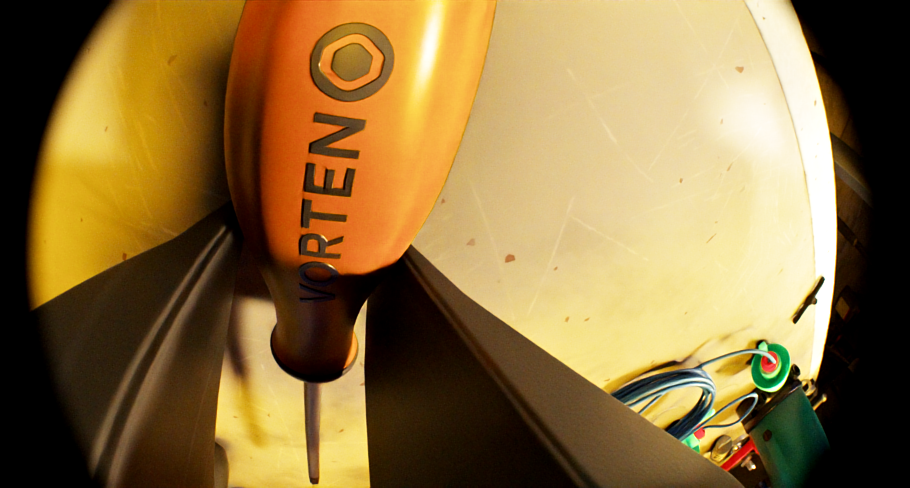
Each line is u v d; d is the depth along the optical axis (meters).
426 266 0.064
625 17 0.062
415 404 0.053
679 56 0.067
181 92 0.056
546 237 0.093
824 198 0.107
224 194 0.072
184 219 0.073
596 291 0.109
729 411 0.250
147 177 0.064
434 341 0.051
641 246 0.101
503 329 0.051
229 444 0.138
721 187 0.093
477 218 0.087
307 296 0.056
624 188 0.088
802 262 0.132
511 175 0.082
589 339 0.124
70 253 0.068
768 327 0.163
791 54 0.066
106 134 0.055
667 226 0.098
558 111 0.074
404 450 0.053
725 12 0.060
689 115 0.077
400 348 0.060
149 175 0.064
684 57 0.068
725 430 0.300
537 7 0.060
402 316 0.061
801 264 0.133
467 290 0.100
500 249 0.093
